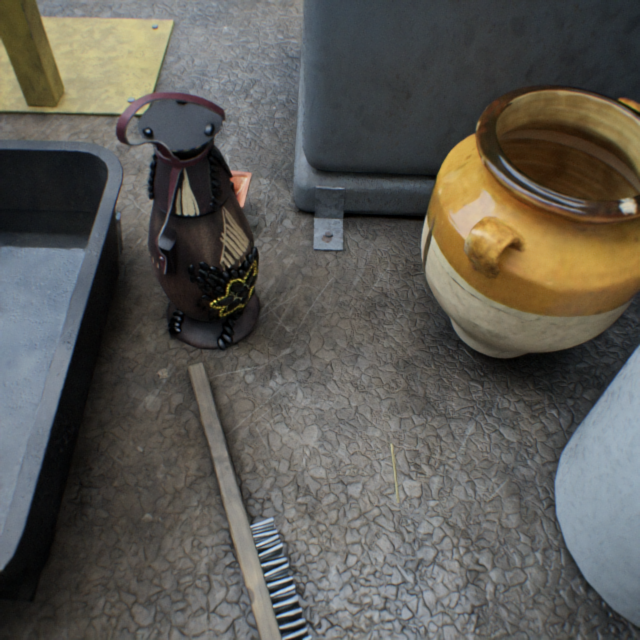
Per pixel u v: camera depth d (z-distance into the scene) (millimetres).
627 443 485
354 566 602
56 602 573
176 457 660
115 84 1014
